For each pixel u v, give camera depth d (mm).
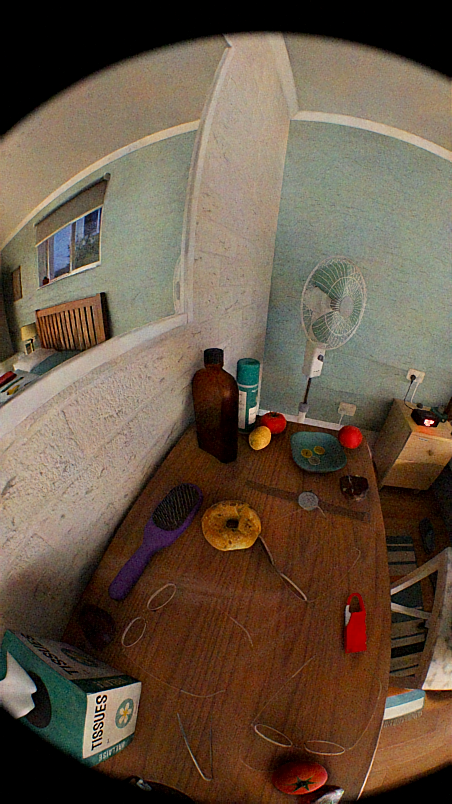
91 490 236
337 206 799
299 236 951
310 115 382
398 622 669
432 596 752
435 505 1292
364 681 125
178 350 416
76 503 206
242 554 285
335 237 916
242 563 273
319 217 861
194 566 259
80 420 209
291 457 461
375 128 358
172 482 375
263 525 329
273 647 177
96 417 237
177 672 130
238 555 283
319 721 82
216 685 125
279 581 255
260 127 294
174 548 276
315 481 413
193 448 453
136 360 299
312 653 169
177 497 327
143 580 224
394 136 363
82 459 218
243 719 87
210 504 349
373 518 347
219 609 214
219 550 285
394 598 784
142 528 290
